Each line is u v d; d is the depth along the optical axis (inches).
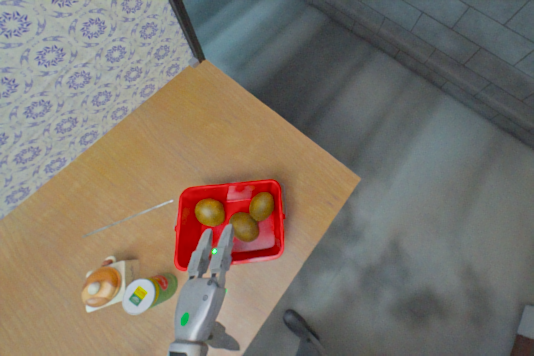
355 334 56.89
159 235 34.27
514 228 68.76
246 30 86.61
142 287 26.31
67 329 29.80
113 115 38.08
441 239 66.11
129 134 39.13
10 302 30.31
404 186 70.62
